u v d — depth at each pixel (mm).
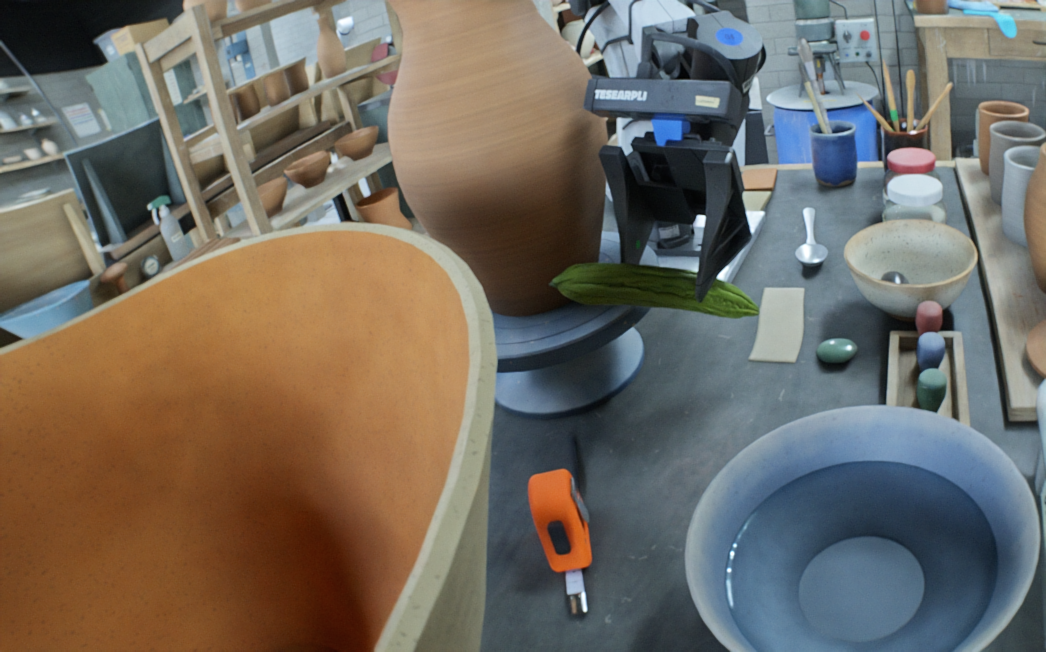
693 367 651
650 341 708
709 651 364
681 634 380
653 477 523
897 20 2355
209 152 1496
